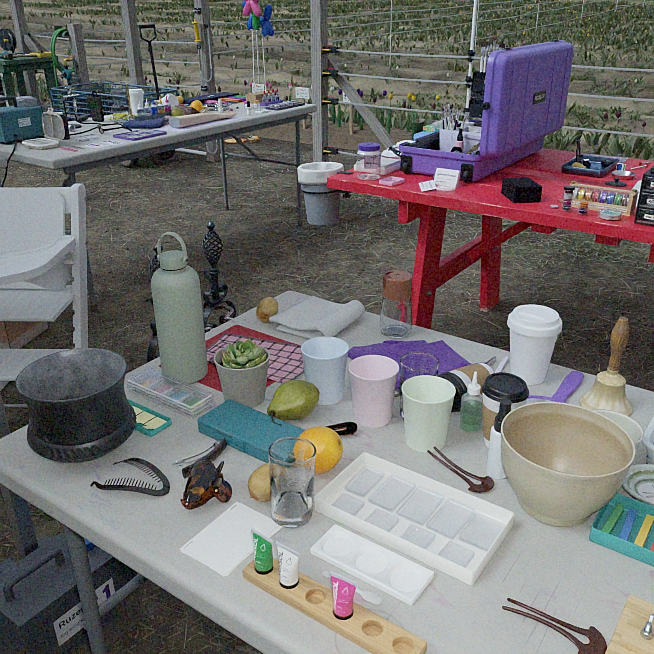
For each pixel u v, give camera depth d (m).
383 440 1.052
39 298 2.222
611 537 0.836
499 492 0.941
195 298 1.150
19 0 6.974
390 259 3.877
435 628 0.742
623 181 2.455
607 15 22.447
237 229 4.386
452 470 0.979
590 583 0.796
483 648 0.719
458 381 1.088
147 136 3.245
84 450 0.956
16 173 5.794
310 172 2.584
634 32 17.761
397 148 2.753
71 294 2.250
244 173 5.736
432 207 2.494
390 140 5.093
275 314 1.410
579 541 0.857
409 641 0.716
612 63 12.082
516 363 1.190
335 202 2.665
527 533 0.870
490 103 2.287
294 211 4.736
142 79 6.374
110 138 3.247
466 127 2.752
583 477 0.801
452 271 2.878
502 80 2.247
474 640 0.728
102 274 3.702
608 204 2.104
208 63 5.791
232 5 26.384
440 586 0.794
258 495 0.904
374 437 1.059
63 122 3.192
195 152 6.407
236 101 4.264
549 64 2.536
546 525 0.883
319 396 1.135
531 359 1.169
